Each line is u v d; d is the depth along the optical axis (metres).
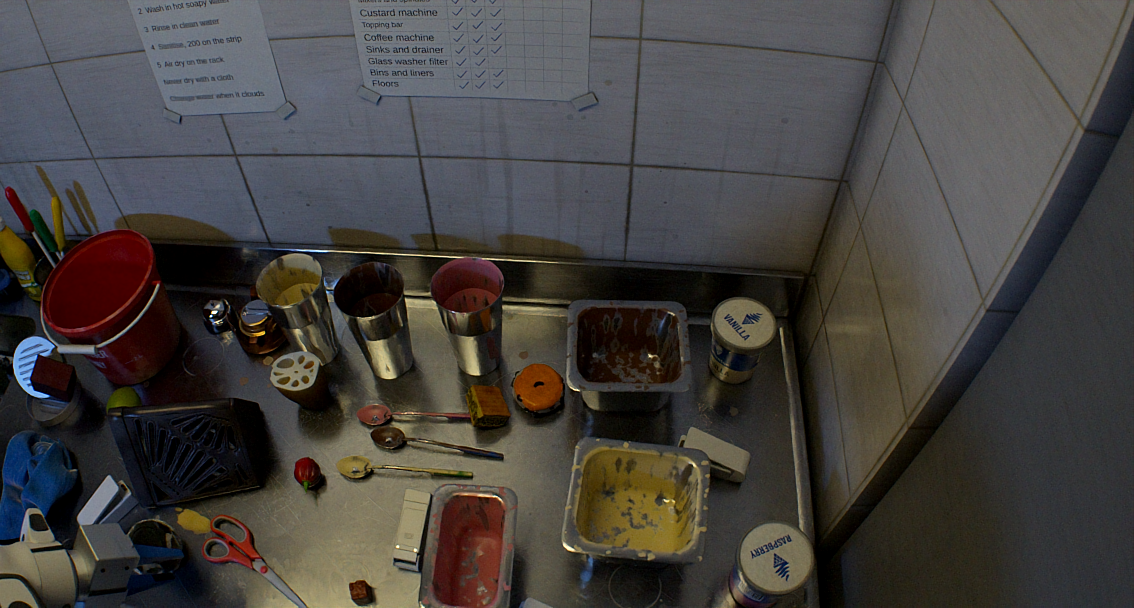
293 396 1.022
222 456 0.944
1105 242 0.412
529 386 1.064
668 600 0.882
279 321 1.026
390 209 1.092
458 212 1.087
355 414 1.070
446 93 0.921
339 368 1.126
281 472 1.001
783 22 0.801
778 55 0.837
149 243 1.060
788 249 1.087
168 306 1.111
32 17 0.825
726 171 0.984
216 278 1.233
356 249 1.154
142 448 0.908
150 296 1.034
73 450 1.004
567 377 0.996
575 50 0.860
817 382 1.074
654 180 1.009
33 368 0.989
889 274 0.803
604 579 0.903
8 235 1.097
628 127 0.943
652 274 1.133
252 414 1.019
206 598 0.863
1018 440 0.516
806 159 0.953
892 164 0.802
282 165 1.037
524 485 0.996
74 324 1.065
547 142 0.974
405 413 1.054
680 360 1.015
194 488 0.946
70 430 1.028
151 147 1.020
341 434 1.046
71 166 1.058
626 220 1.072
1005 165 0.532
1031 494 0.483
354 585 0.865
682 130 0.939
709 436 0.988
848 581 0.881
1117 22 0.357
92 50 0.876
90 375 1.105
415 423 1.061
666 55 0.855
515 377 1.086
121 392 1.018
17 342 1.265
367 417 1.063
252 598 0.870
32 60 0.885
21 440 0.935
